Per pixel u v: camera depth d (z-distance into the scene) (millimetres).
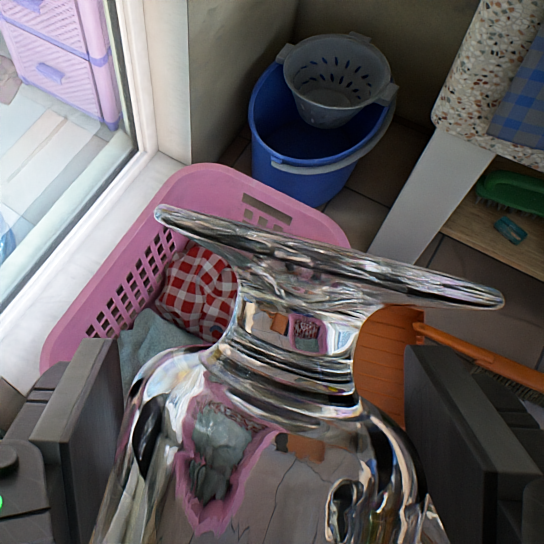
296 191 1311
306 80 1382
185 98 1179
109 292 1147
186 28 1013
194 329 1255
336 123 1305
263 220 1410
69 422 93
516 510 73
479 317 1214
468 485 80
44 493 77
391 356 1195
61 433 91
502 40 702
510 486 74
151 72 1189
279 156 1194
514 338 1181
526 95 717
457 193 988
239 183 1179
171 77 1156
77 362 112
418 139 1466
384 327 1228
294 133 1528
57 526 86
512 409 92
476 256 1284
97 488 103
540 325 1187
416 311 1203
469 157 914
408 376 108
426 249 1309
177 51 1079
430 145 947
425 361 100
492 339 1187
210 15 1057
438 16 1236
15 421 102
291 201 1129
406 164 1433
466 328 1206
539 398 1102
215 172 1198
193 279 1234
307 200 1352
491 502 75
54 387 111
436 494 95
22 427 100
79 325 1101
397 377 1172
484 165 907
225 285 1237
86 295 1088
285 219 1402
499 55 719
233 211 1255
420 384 101
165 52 1106
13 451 84
